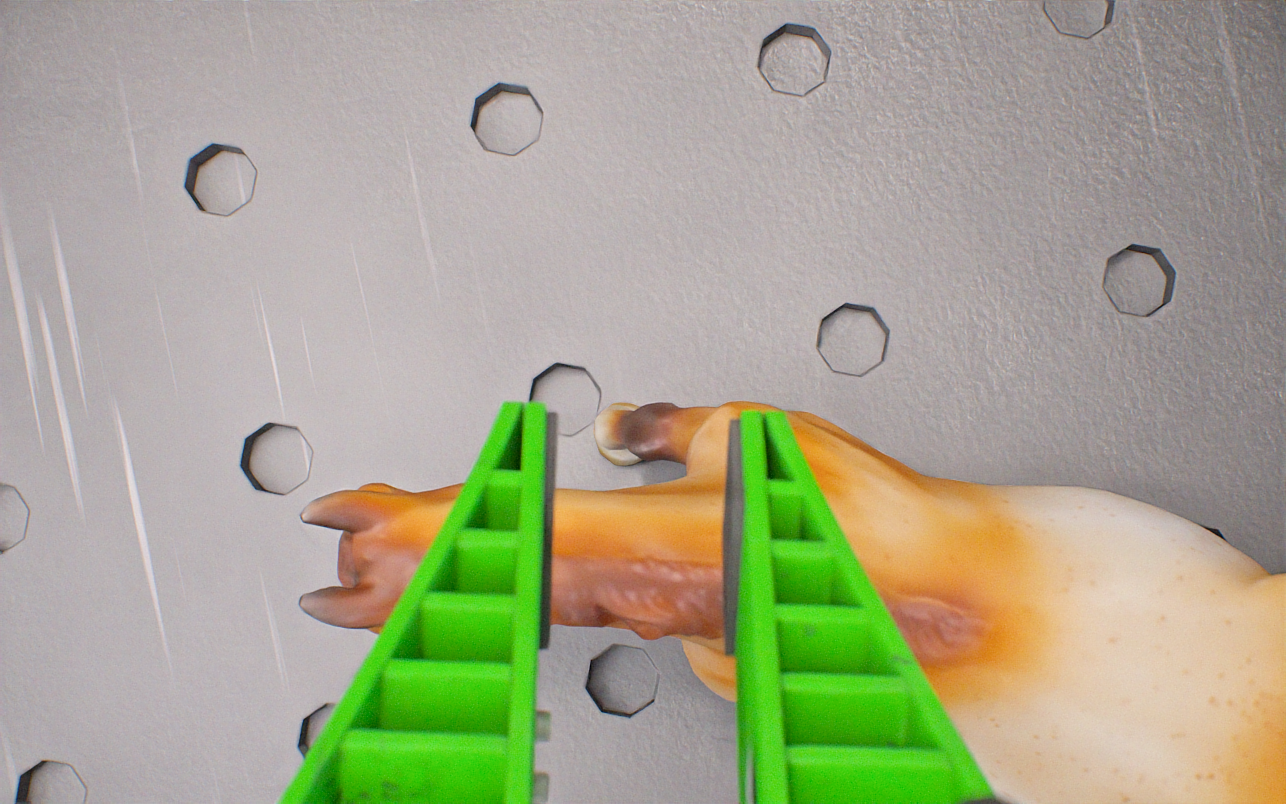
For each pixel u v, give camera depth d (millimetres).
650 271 640
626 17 642
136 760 639
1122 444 638
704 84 641
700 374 640
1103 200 640
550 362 640
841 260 640
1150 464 638
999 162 640
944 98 640
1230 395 638
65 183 642
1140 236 639
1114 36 640
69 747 640
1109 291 651
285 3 642
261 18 642
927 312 639
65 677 640
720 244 640
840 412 639
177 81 642
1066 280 639
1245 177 639
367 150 642
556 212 641
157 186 642
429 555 306
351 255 641
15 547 641
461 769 282
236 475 640
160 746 639
